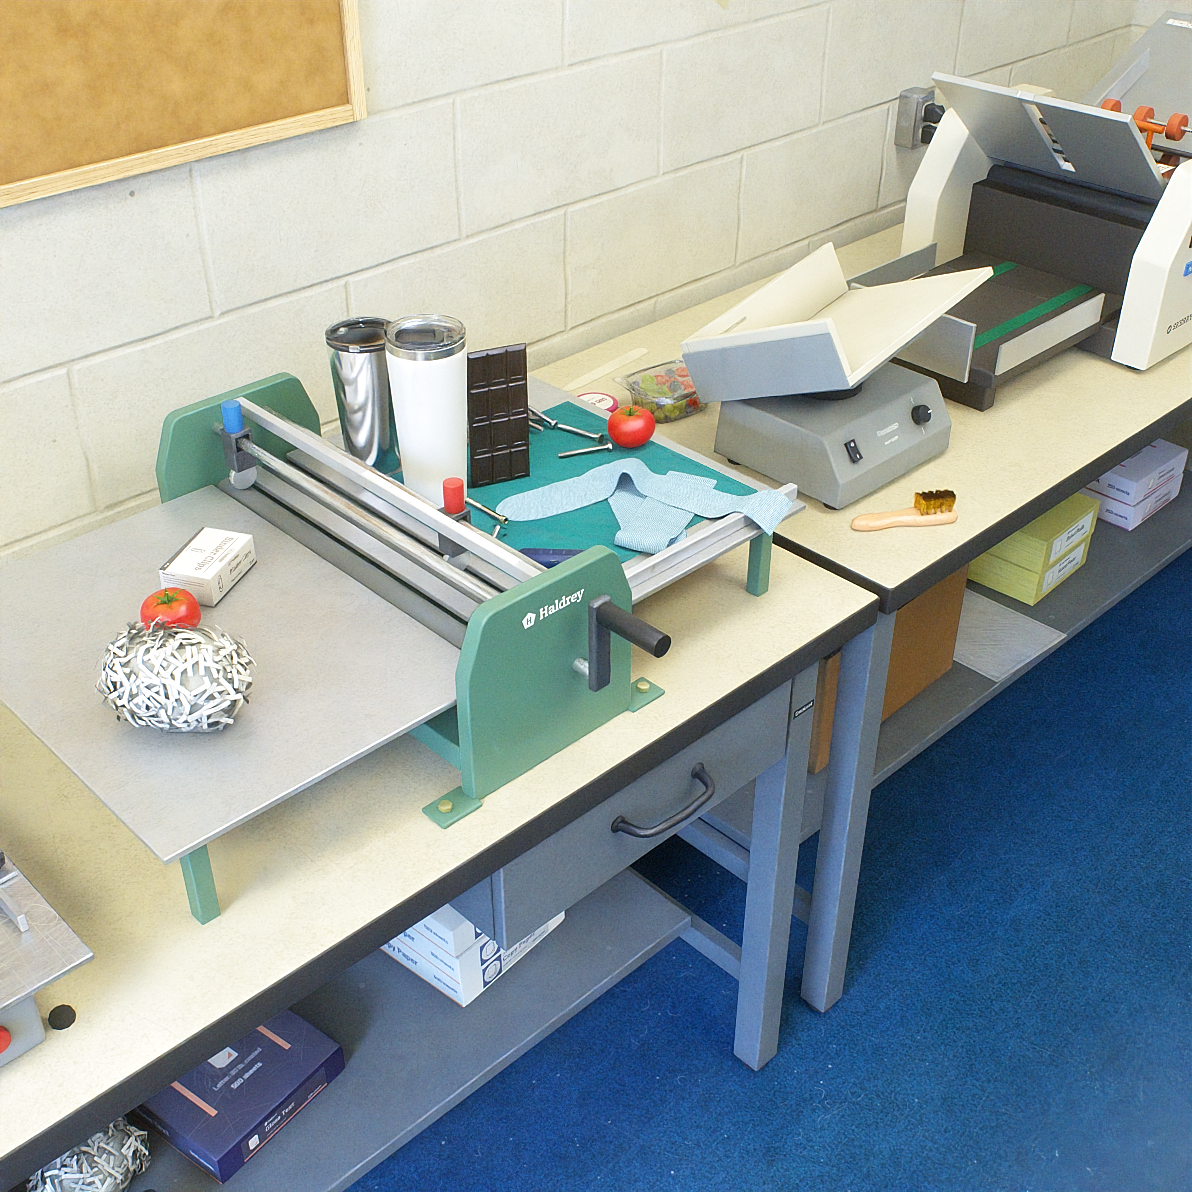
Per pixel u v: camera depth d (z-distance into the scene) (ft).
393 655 4.731
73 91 5.214
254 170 5.903
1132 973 7.762
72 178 5.316
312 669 4.669
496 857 4.599
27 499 5.793
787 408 6.300
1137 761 9.199
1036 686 9.844
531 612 4.507
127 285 5.717
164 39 5.372
